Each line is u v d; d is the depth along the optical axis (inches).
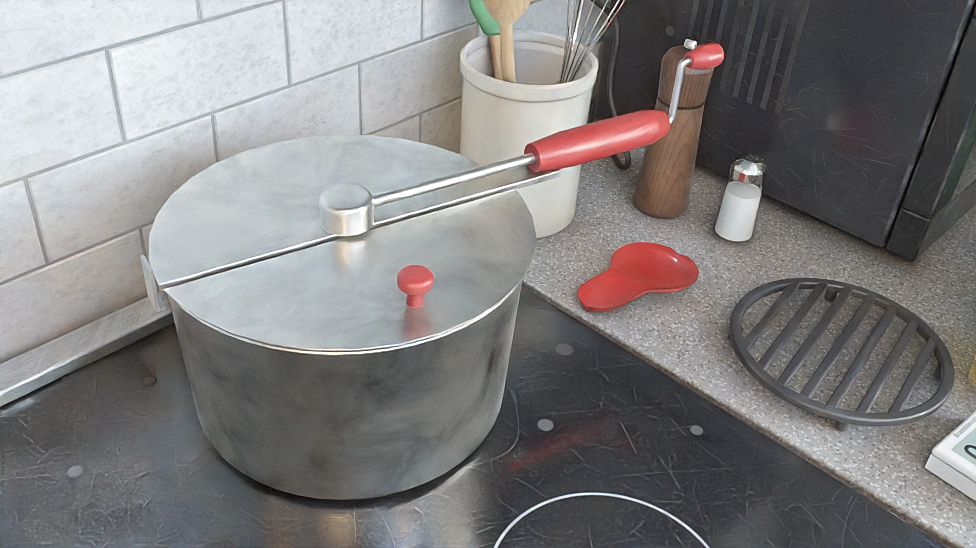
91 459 26.21
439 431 24.86
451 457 25.98
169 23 27.72
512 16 30.44
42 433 26.86
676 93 29.65
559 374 30.04
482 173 26.98
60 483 25.49
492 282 23.84
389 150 28.89
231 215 25.63
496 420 28.28
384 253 24.56
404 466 25.00
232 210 25.82
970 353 32.35
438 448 25.29
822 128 35.88
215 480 25.88
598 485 26.51
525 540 24.88
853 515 26.18
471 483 26.31
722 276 35.07
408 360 22.56
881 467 27.93
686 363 31.10
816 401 28.98
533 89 32.32
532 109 32.89
